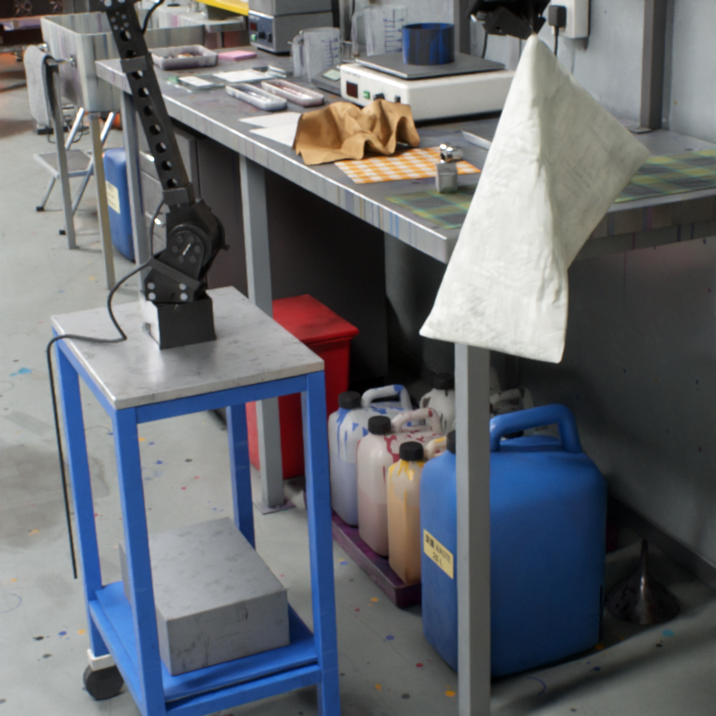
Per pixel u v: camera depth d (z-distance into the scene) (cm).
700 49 248.4
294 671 215.1
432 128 267.5
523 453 243.0
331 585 211.2
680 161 233.7
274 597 215.0
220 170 330.1
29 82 471.6
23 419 366.1
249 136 266.4
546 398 322.0
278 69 332.2
